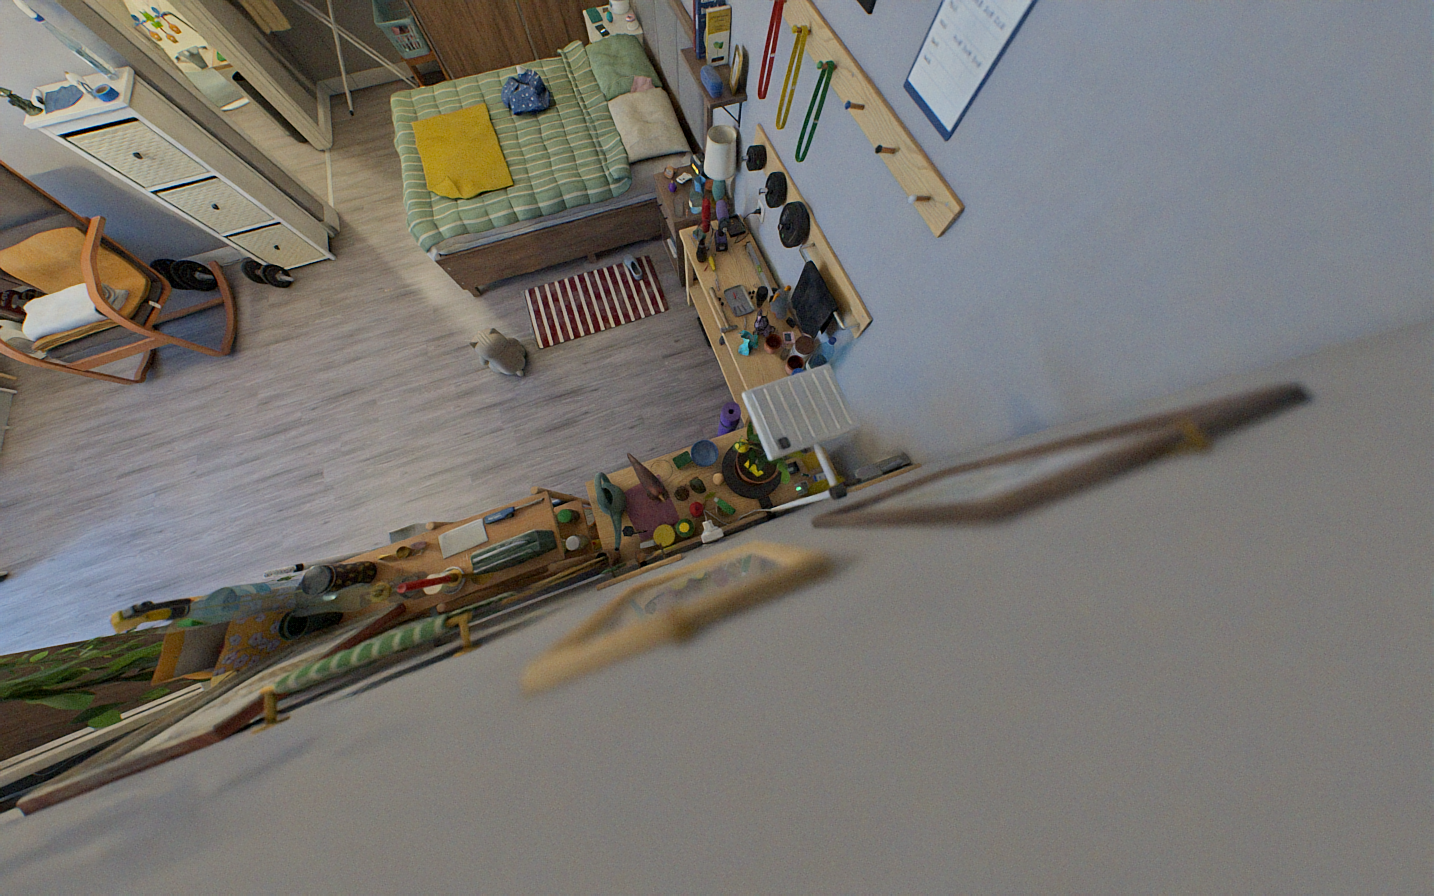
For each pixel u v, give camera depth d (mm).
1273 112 412
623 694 149
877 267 1126
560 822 84
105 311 1885
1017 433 861
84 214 2143
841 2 922
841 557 256
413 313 2514
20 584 2014
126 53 1704
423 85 3125
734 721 99
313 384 2361
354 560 1058
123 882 144
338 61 3002
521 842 82
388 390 2348
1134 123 518
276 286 2508
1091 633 82
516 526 1086
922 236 930
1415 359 220
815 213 1342
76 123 1656
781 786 71
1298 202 417
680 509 1341
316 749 260
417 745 182
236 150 2123
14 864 249
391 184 2857
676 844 66
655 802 79
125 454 2228
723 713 106
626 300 2535
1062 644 82
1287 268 439
